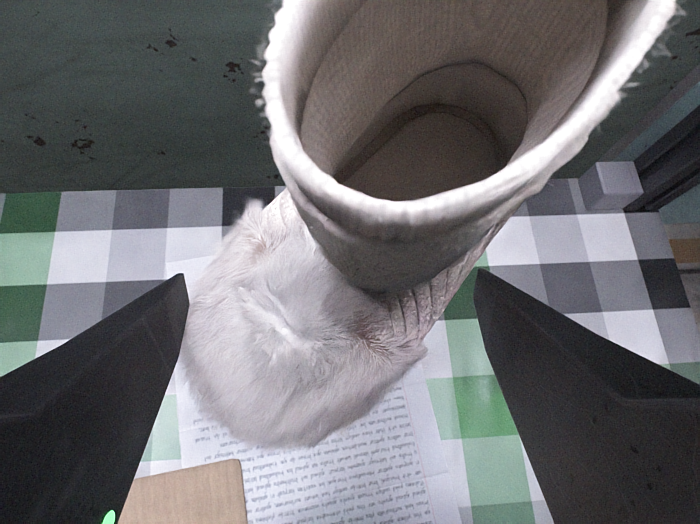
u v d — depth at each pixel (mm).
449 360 417
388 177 149
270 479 374
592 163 1028
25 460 69
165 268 430
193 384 127
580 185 485
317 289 101
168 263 431
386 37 81
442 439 393
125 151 873
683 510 64
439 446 391
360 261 71
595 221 476
